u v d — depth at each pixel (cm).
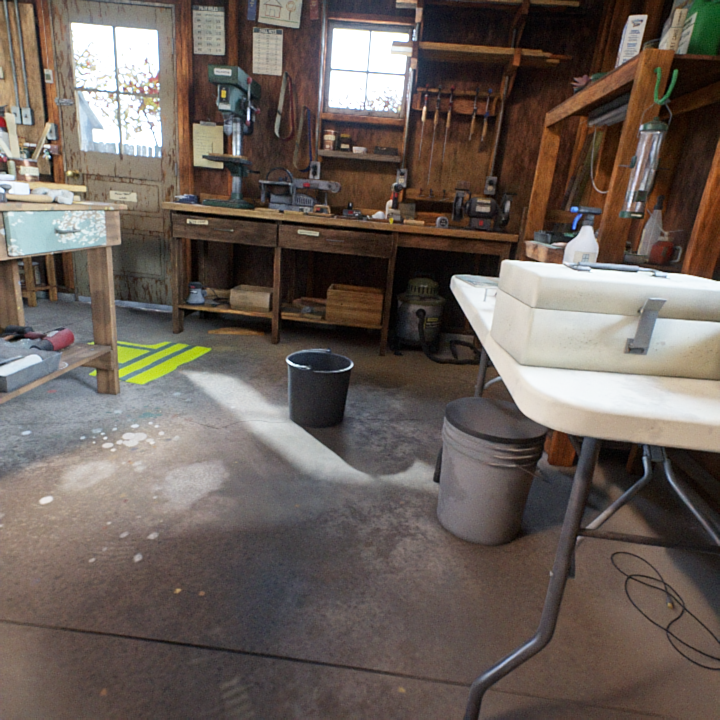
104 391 235.3
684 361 75.9
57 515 149.5
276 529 151.6
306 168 353.7
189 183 369.0
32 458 177.9
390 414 241.5
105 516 150.8
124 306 400.8
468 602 130.3
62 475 169.4
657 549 159.2
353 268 385.6
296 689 103.6
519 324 77.3
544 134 271.9
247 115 312.9
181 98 352.7
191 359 292.4
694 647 123.6
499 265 313.3
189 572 131.9
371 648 114.4
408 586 133.8
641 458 202.1
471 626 123.0
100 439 194.6
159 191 373.9
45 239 169.4
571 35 330.1
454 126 351.1
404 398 263.2
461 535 154.7
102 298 222.0
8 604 118.0
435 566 142.1
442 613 126.1
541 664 114.6
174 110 355.5
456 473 151.0
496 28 332.4
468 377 305.6
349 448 204.8
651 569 149.7
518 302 78.5
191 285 334.2
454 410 155.9
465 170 358.7
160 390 245.3
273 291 325.8
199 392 247.1
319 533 151.5
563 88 339.1
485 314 111.7
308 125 348.8
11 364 179.6
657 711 106.6
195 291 336.1
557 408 63.8
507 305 83.5
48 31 347.8
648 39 275.1
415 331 343.4
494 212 317.3
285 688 103.6
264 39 345.3
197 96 359.6
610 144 270.7
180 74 348.3
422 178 362.6
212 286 399.2
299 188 346.1
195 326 362.5
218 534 147.2
